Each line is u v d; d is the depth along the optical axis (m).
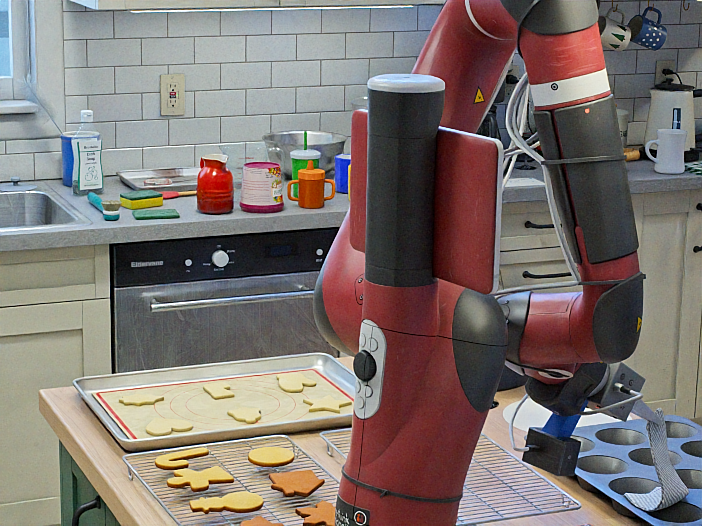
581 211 1.868
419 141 1.714
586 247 1.877
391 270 1.747
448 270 1.743
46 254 3.944
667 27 5.182
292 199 4.211
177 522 2.160
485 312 1.810
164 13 4.536
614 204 1.868
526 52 1.864
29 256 3.929
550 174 1.889
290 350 4.252
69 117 4.499
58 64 4.450
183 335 4.126
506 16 1.879
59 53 4.444
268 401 2.691
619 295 1.885
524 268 4.637
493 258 1.688
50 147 4.497
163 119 4.606
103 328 4.043
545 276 4.610
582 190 1.862
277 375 2.808
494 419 2.641
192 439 2.486
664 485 2.184
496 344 1.798
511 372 2.787
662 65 5.200
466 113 1.986
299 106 4.755
